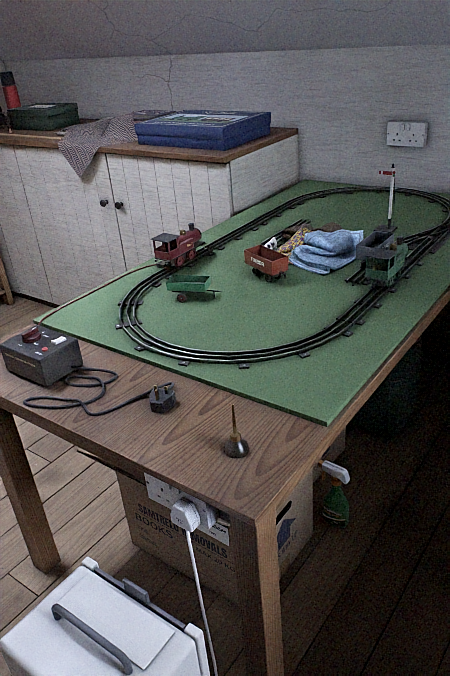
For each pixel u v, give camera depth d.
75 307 1.599
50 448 2.247
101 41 2.819
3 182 3.052
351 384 1.179
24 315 3.296
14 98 3.185
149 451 1.066
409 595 1.579
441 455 2.041
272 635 1.145
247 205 2.323
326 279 1.628
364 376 1.200
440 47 2.036
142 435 1.108
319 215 2.114
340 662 1.435
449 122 2.129
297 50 2.344
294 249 1.728
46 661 0.981
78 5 2.606
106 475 2.089
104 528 1.872
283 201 2.297
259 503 0.934
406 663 1.420
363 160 2.389
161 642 0.988
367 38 2.135
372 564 1.674
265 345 1.340
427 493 1.893
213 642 1.506
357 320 1.392
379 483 1.949
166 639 0.992
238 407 1.161
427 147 2.215
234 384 1.212
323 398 1.145
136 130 2.420
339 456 2.078
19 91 3.453
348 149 2.406
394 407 2.064
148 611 1.050
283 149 2.438
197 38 2.514
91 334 1.455
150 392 1.220
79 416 1.178
